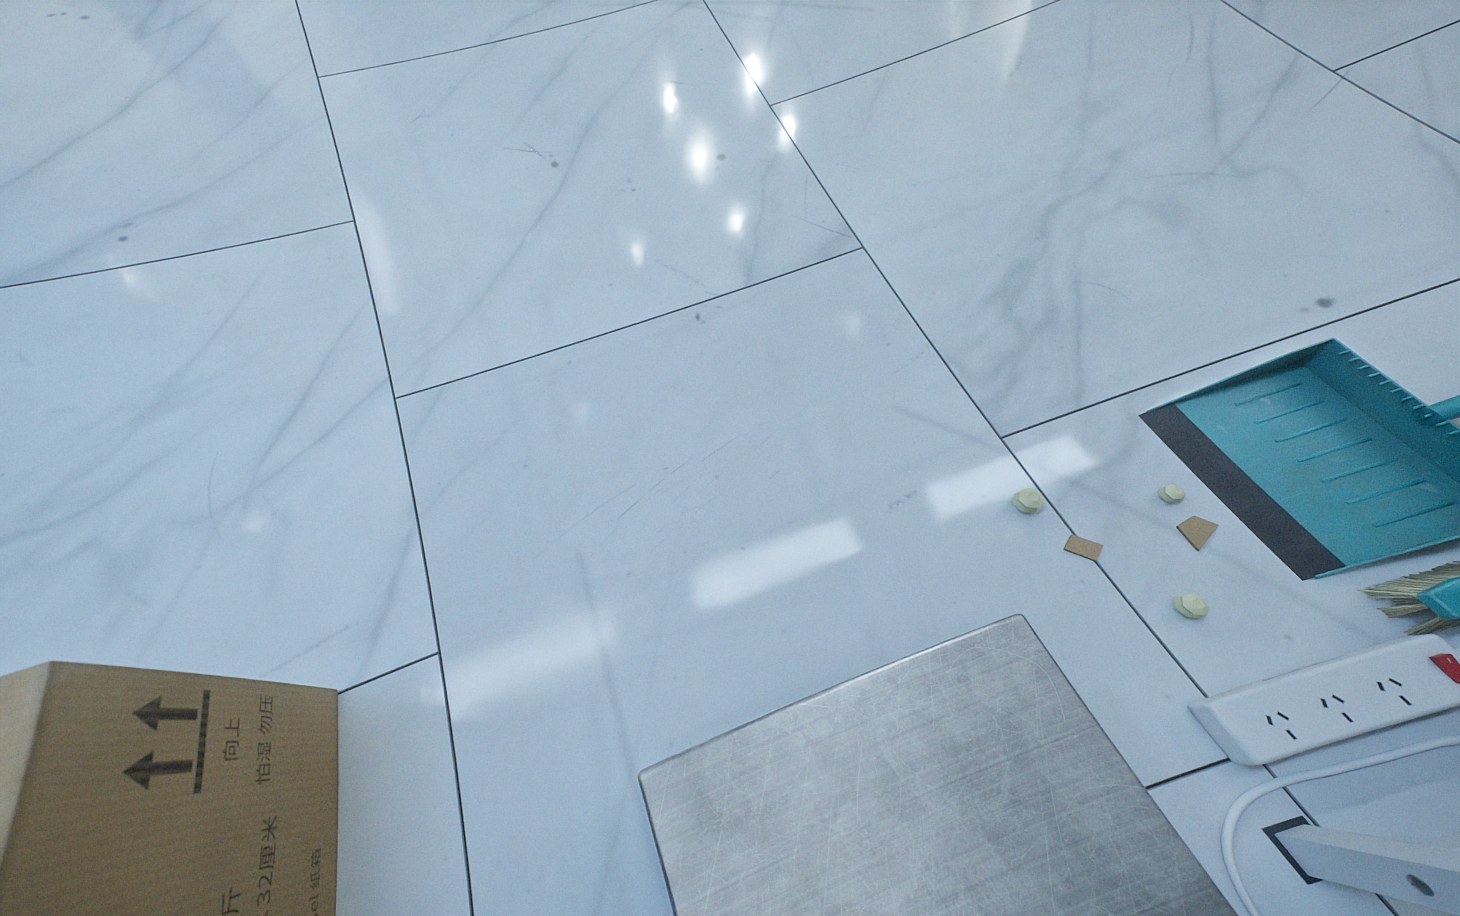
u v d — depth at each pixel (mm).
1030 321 938
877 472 835
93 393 943
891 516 805
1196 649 724
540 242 1060
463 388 927
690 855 581
